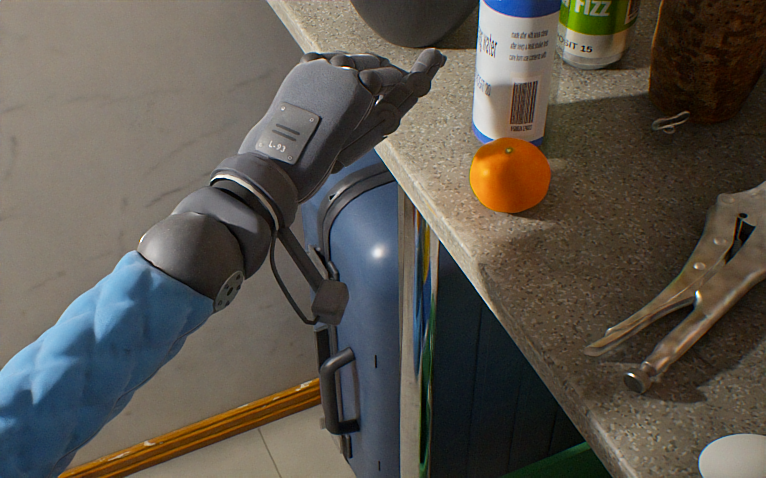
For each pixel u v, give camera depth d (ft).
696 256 2.374
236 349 5.277
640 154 2.696
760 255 2.350
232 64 4.011
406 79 2.355
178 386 5.334
